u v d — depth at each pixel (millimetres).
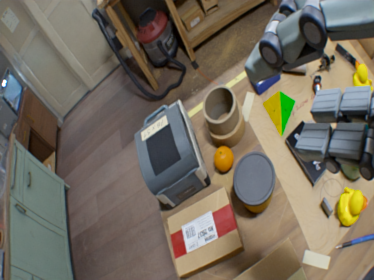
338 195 439
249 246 496
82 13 1883
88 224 1826
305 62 92
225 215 488
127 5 2024
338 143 113
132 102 2127
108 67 2409
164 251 1481
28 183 1471
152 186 513
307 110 549
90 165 2068
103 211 1808
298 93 577
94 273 1625
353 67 508
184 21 1827
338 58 552
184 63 2037
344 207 392
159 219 1583
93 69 2347
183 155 493
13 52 1648
